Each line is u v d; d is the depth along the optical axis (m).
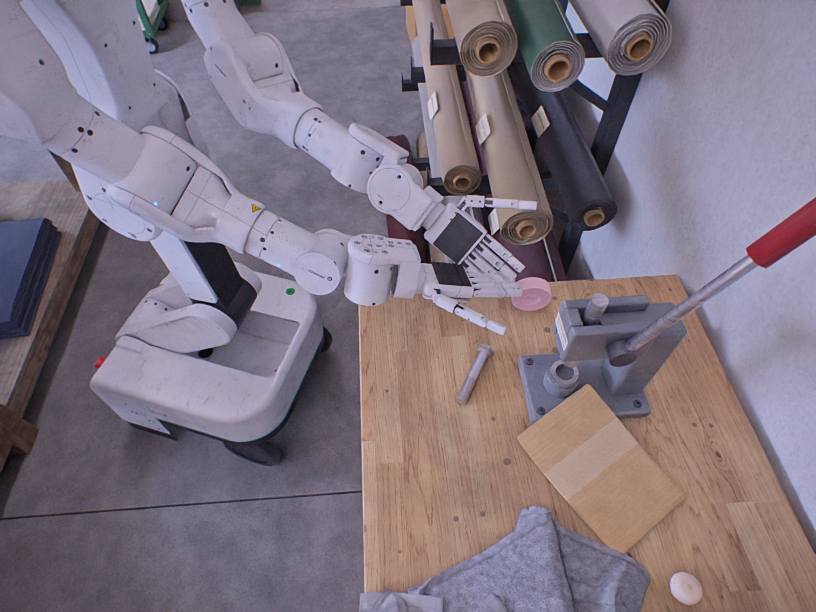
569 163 1.242
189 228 0.788
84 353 1.960
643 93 1.124
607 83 1.295
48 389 1.871
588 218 1.215
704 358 0.890
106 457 1.720
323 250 0.819
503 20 0.901
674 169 1.023
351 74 3.096
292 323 1.597
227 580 1.501
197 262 1.184
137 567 1.524
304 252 0.817
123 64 0.829
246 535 1.573
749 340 0.840
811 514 0.735
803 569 0.697
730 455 0.790
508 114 1.329
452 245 0.906
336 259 0.825
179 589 1.489
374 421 0.827
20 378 1.710
